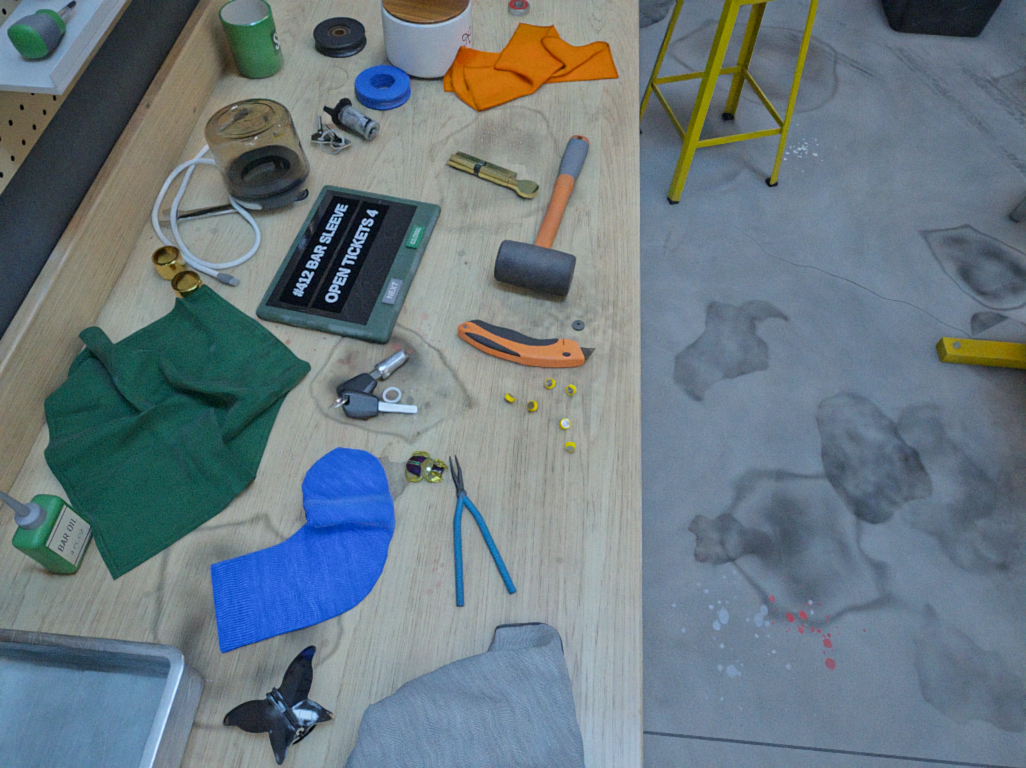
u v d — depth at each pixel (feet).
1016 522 5.884
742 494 5.963
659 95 7.679
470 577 2.551
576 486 2.749
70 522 2.450
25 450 2.747
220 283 3.246
